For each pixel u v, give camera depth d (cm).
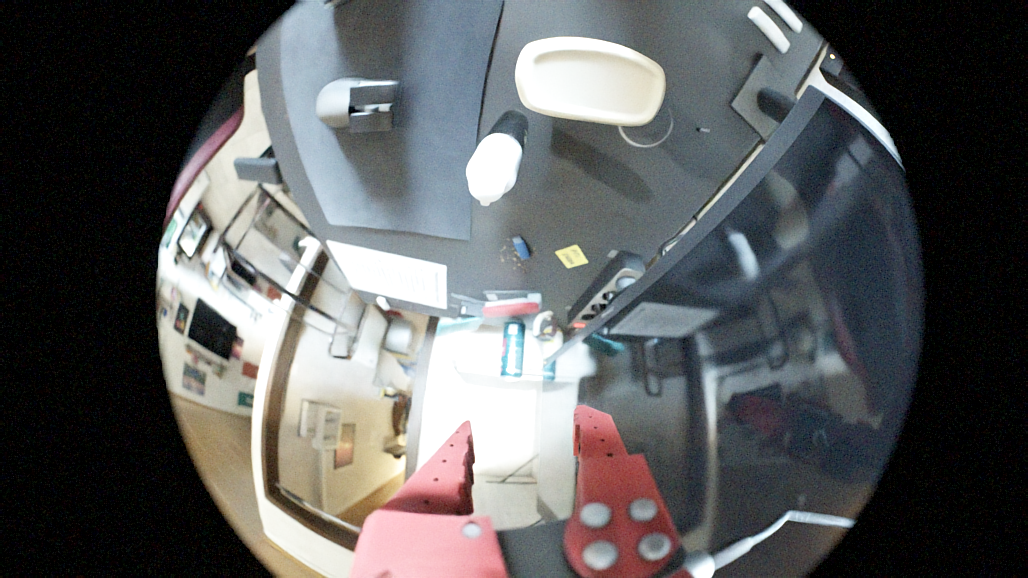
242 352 150.5
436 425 95.6
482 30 10.3
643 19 8.2
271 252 135.2
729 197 10.1
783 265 6.7
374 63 10.5
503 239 36.5
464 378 81.5
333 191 24.3
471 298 54.5
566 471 25.2
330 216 28.7
